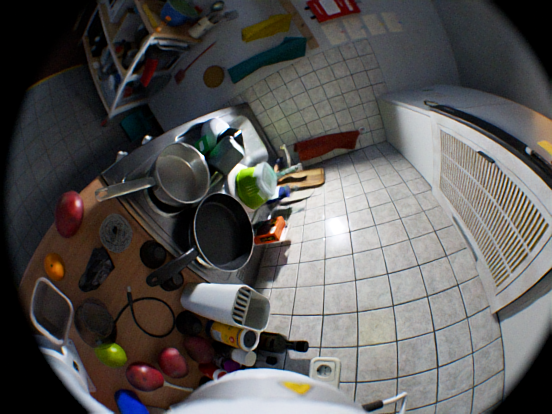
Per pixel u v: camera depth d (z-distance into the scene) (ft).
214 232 1.549
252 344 0.999
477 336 0.384
